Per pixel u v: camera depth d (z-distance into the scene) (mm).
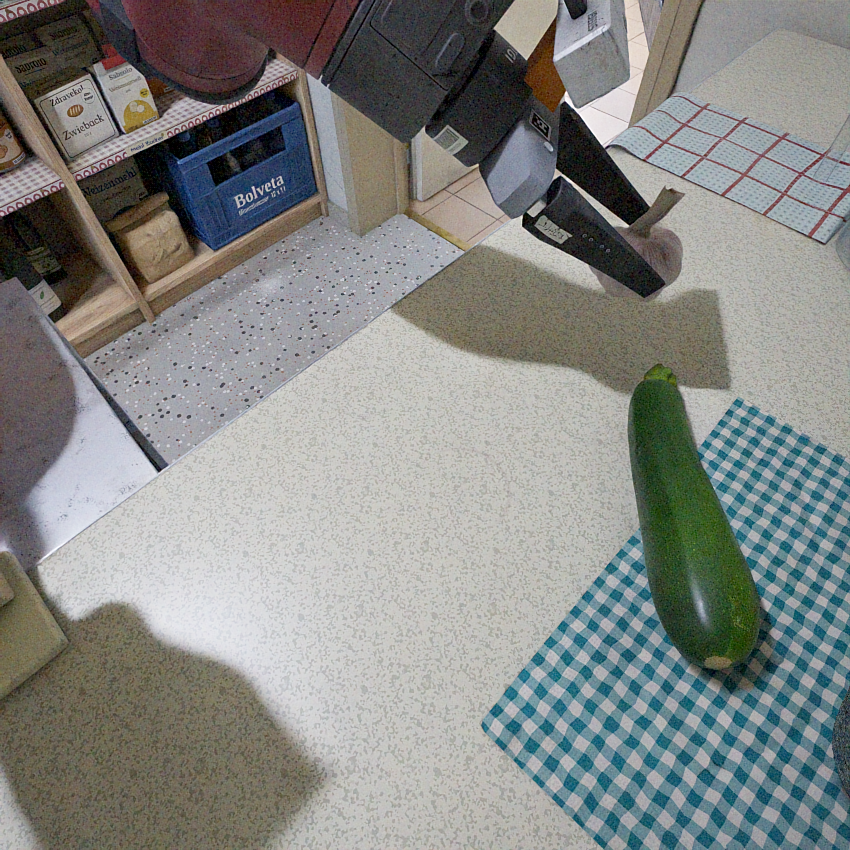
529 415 397
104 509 575
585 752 283
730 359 422
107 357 1567
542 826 267
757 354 424
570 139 331
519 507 359
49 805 275
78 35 1306
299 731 291
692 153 566
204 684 305
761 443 380
